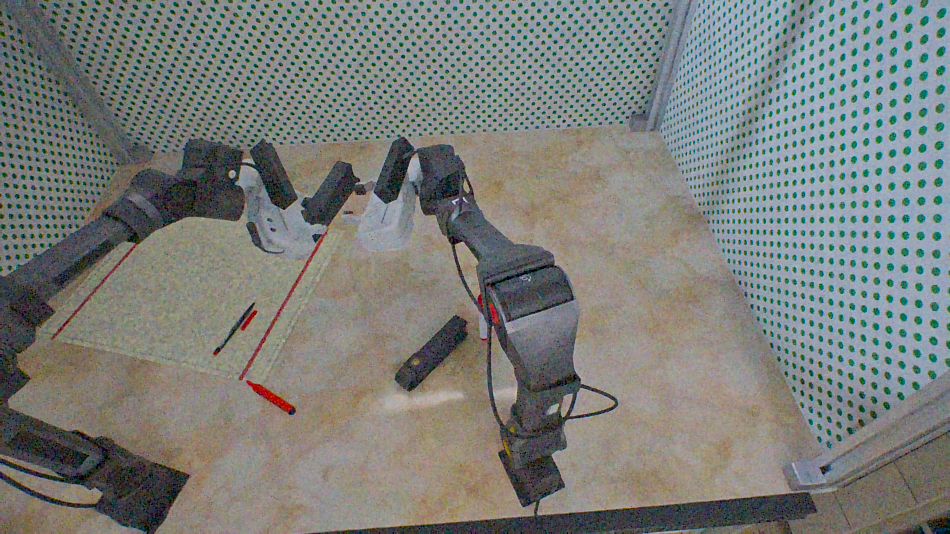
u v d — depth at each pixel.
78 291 1.055
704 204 1.146
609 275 1.051
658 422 0.841
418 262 1.088
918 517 0.970
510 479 0.783
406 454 0.817
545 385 0.518
